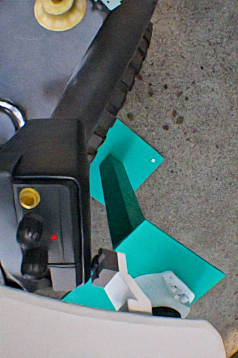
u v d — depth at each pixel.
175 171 1.698
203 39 1.396
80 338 0.095
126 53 0.558
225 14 1.343
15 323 0.087
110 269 0.145
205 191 1.788
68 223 0.135
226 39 1.407
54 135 0.190
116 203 1.102
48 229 0.135
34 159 0.145
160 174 1.692
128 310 0.126
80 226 0.141
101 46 0.526
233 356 2.871
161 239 0.653
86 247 0.148
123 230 0.928
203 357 0.109
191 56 1.430
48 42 0.388
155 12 1.306
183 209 1.818
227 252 2.049
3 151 0.156
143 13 0.577
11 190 0.126
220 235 1.963
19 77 0.403
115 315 0.112
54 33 0.384
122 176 1.352
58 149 0.162
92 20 0.384
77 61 0.408
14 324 0.087
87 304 0.712
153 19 1.321
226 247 2.024
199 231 1.910
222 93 1.539
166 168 1.682
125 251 0.652
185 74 1.468
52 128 0.209
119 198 1.108
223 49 1.431
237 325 2.570
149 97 1.497
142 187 1.710
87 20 0.383
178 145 1.633
